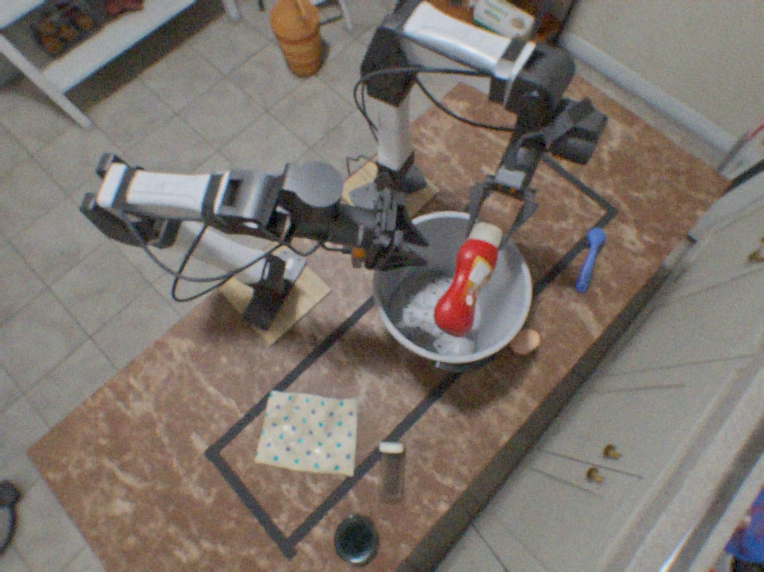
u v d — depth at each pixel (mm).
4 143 1902
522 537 1012
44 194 1820
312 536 768
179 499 789
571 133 524
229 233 516
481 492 1448
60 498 792
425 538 1408
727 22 1513
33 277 1705
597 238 897
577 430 1217
